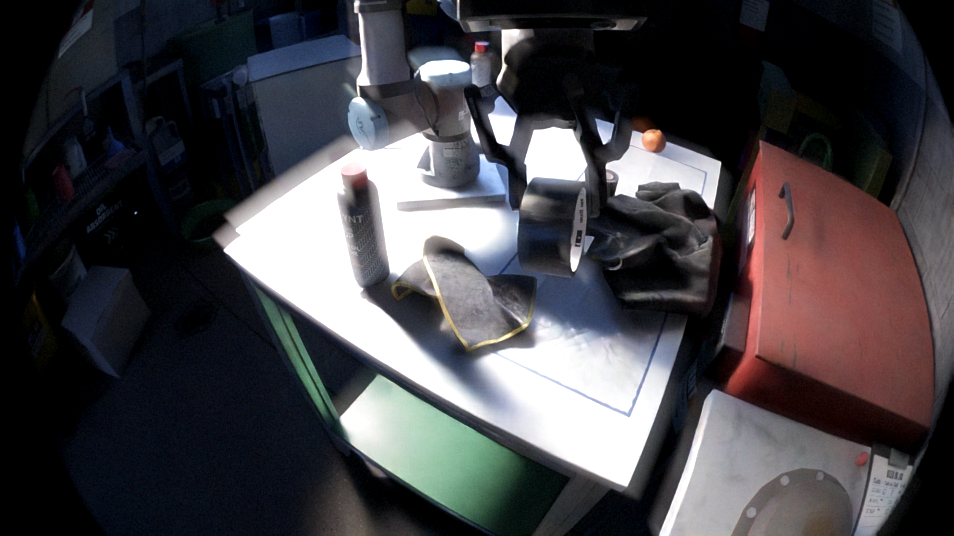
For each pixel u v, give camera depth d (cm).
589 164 30.2
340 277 61.6
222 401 129.1
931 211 57.7
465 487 95.3
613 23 25.0
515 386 49.5
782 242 63.7
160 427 114.8
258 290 69.0
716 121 201.3
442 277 58.3
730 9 161.5
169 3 170.2
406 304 58.4
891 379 40.0
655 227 68.4
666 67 190.9
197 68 175.9
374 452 100.8
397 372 50.6
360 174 49.8
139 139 146.7
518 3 24.4
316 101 146.9
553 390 49.1
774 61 163.8
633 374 50.8
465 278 58.4
